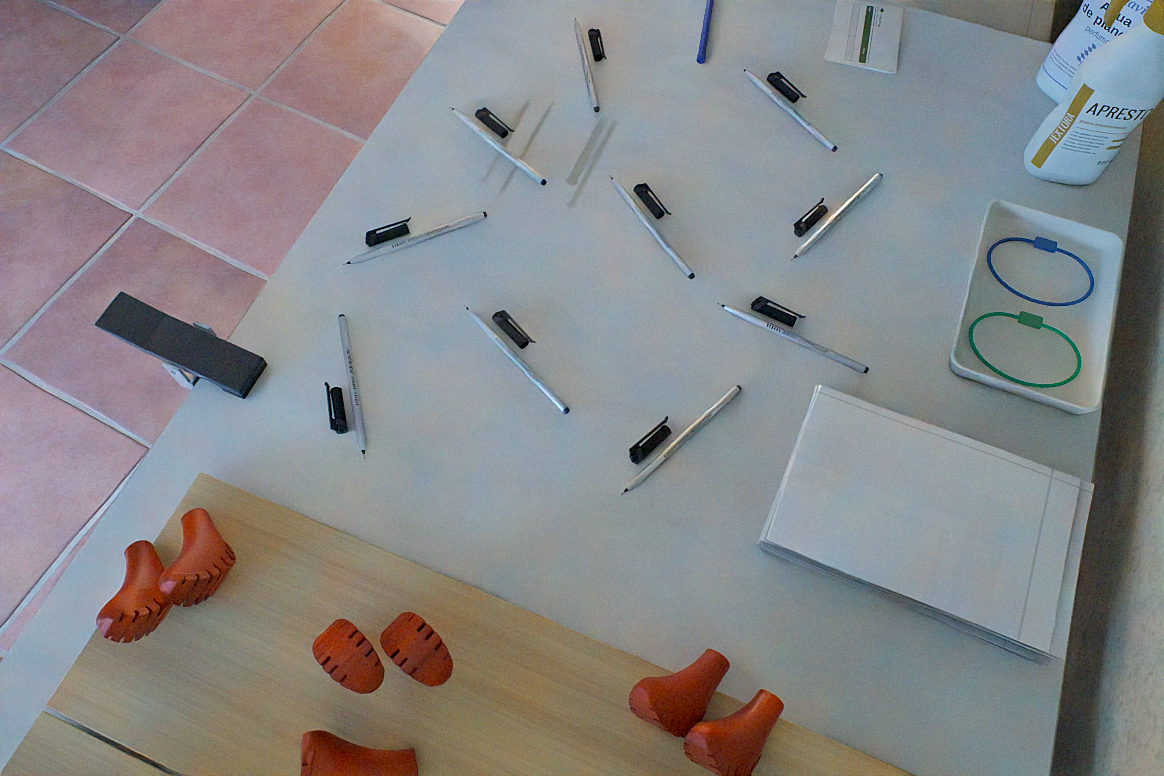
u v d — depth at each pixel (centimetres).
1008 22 120.6
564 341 76.4
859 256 80.7
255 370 73.7
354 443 71.8
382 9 222.5
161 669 62.1
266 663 62.3
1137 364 77.7
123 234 188.8
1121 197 84.0
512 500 69.5
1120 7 69.4
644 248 81.2
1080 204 83.6
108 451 164.7
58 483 161.7
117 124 203.9
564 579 66.5
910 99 90.1
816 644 64.2
